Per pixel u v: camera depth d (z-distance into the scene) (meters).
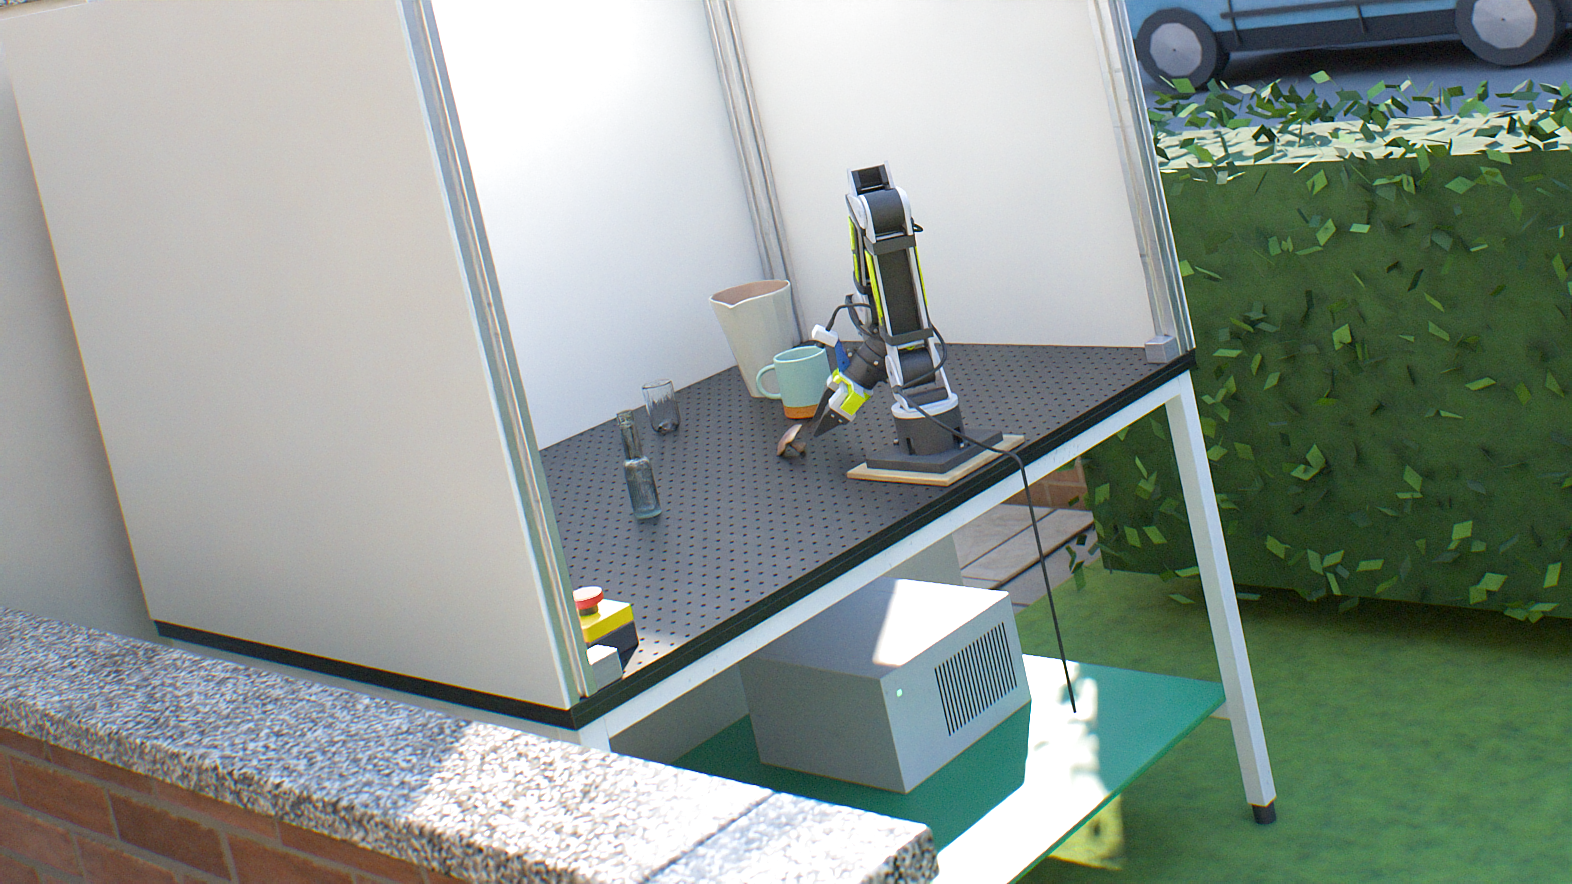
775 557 2.432
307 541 2.315
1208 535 3.070
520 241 3.166
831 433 2.951
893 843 1.397
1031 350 3.240
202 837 1.852
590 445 3.123
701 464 2.905
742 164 3.561
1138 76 3.039
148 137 2.357
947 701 3.057
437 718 1.777
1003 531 4.683
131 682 2.010
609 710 2.102
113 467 2.586
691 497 2.747
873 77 3.377
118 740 1.872
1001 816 2.837
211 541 2.461
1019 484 2.710
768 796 1.510
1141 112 3.034
